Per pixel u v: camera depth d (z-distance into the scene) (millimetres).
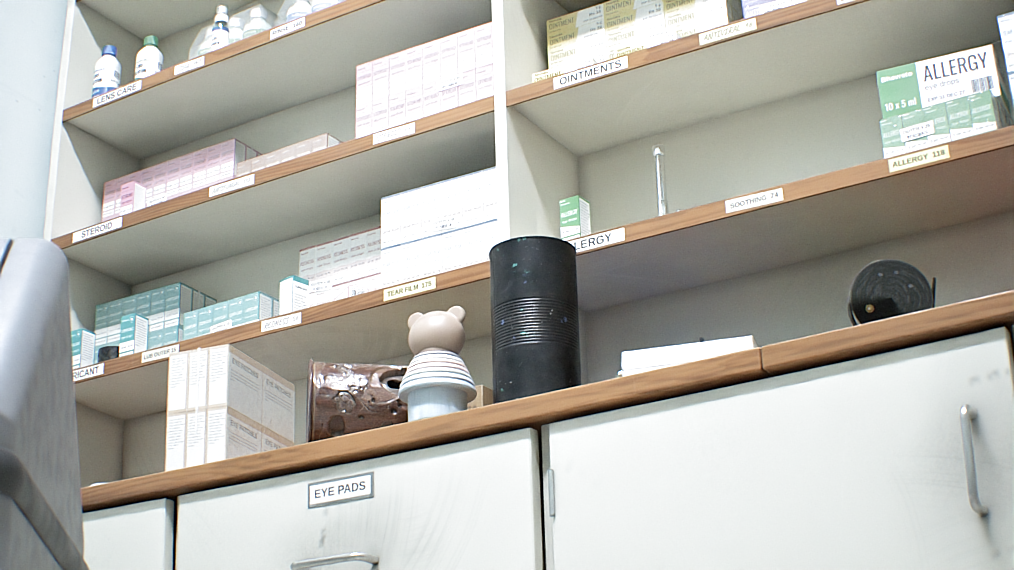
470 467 1812
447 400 1885
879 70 2179
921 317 1581
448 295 2237
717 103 2259
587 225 2153
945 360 1566
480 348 2387
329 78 2650
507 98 2242
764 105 2266
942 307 1573
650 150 2341
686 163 2303
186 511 2007
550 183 2306
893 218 2040
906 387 1579
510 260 1890
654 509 1680
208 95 2685
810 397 1629
